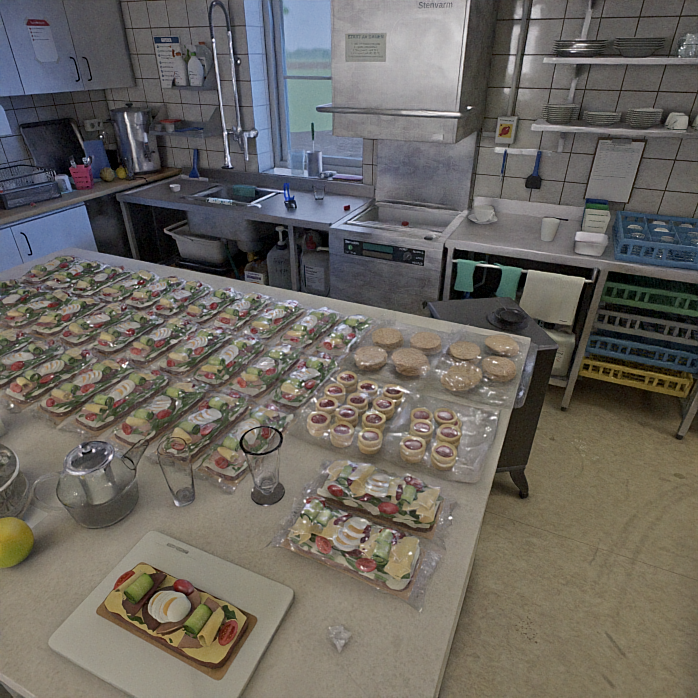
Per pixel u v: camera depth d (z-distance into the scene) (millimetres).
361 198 3179
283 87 3357
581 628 1659
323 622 753
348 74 2295
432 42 2090
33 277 1832
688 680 1521
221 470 1003
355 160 3393
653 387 2464
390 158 2988
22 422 1158
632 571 1840
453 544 871
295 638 732
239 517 922
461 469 1027
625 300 2322
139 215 3503
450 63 2100
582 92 2478
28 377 1241
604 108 2472
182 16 3158
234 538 882
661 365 2396
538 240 2474
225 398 1173
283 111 3439
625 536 1972
